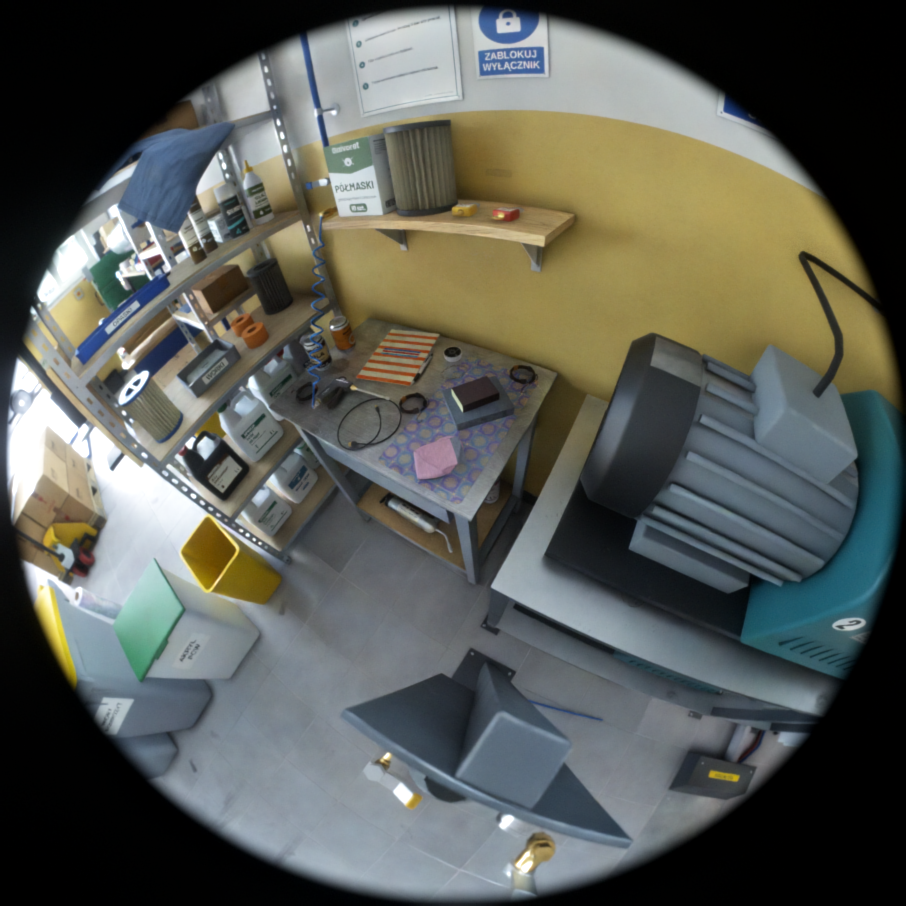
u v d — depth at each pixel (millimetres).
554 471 709
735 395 311
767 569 345
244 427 1094
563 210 546
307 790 847
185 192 474
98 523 1602
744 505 314
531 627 1146
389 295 1018
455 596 1372
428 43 312
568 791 156
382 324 1092
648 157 367
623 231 514
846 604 190
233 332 1113
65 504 1295
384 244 851
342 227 628
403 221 551
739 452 309
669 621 499
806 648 279
